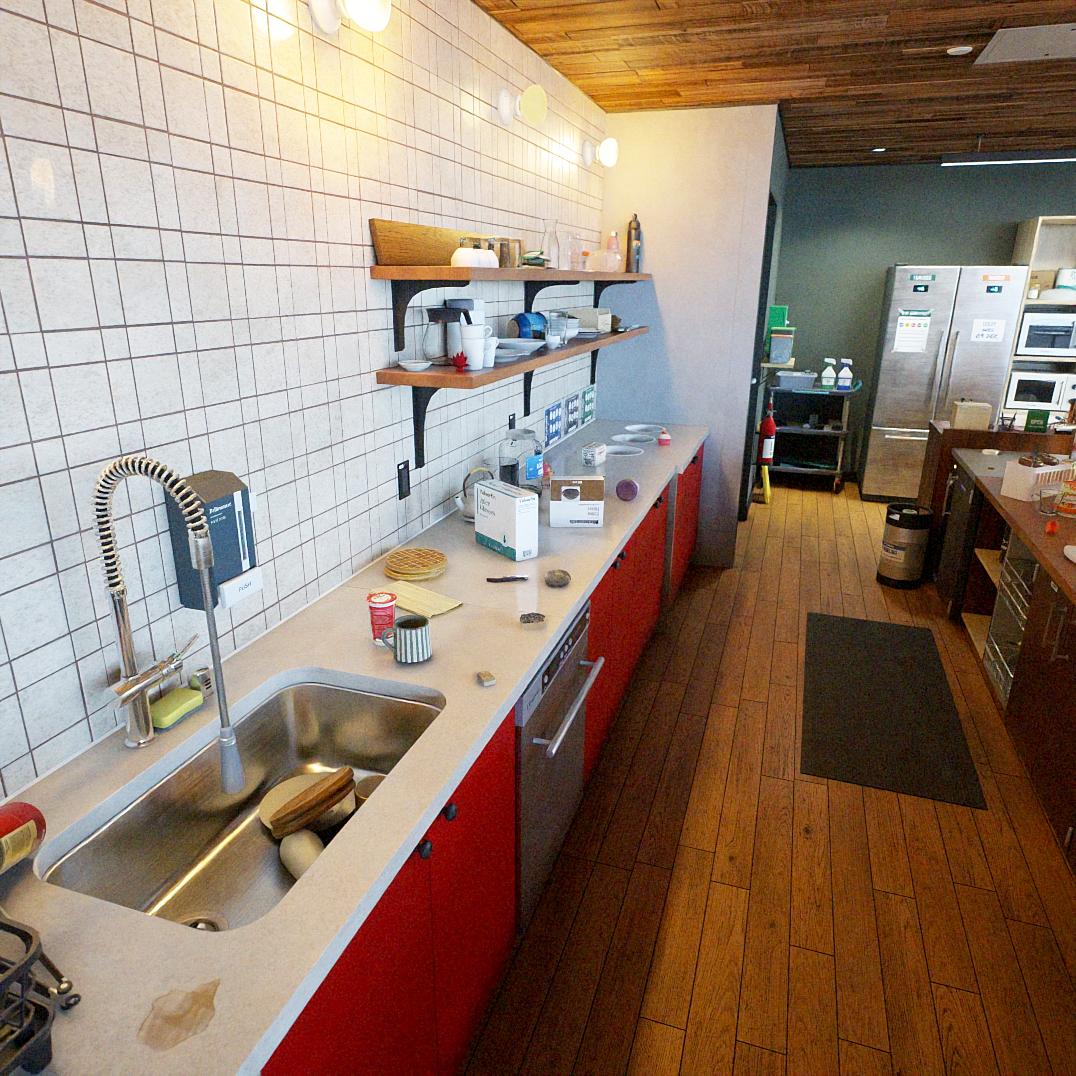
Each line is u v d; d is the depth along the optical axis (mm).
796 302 6508
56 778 1317
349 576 2197
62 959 972
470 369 2266
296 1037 992
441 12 2348
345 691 1687
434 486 2663
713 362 4414
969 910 2187
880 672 3492
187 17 1438
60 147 1228
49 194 1218
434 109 2371
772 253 5186
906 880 2292
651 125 4147
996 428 4559
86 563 1358
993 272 5427
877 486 6094
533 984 1942
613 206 4330
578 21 2747
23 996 793
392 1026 1275
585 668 2293
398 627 1686
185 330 1514
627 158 4233
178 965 964
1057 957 2040
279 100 1701
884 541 4470
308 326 1887
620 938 2079
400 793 1285
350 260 2028
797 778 2752
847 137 4903
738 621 4008
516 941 2066
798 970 1990
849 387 6209
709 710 3179
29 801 1259
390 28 2090
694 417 4541
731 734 3013
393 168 2182
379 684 1658
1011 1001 1914
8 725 1251
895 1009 1888
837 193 6177
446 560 2243
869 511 5942
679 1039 1807
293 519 1915
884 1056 1775
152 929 1016
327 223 1916
